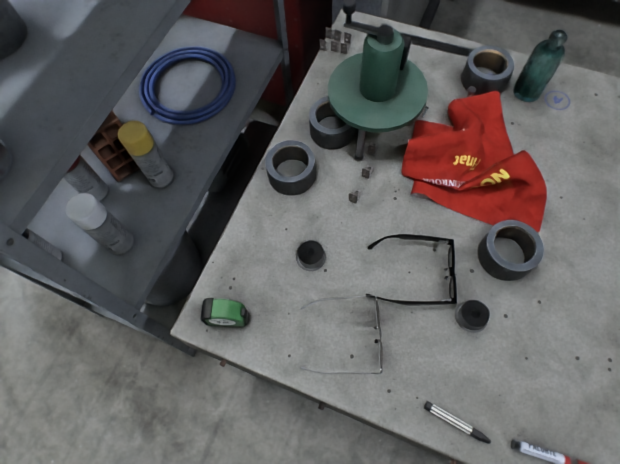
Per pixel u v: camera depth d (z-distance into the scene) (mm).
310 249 866
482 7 2151
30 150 676
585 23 2082
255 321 835
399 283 854
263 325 831
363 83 857
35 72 742
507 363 786
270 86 1715
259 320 835
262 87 1302
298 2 1334
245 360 806
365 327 822
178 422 1434
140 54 761
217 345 819
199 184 1162
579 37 2048
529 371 779
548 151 963
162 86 1306
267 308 844
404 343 807
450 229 896
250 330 828
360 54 931
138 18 786
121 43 762
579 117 997
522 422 746
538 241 818
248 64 1328
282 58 1429
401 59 806
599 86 1030
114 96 736
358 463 1366
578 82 1038
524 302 830
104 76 733
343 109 874
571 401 757
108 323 1578
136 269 1070
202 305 802
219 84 1300
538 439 735
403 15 1490
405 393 772
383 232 900
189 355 1521
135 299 1039
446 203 917
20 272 1082
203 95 1286
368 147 957
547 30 2073
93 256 1089
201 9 1498
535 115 1004
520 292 838
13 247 641
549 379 772
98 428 1436
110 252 1092
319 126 945
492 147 948
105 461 1396
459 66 1072
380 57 775
